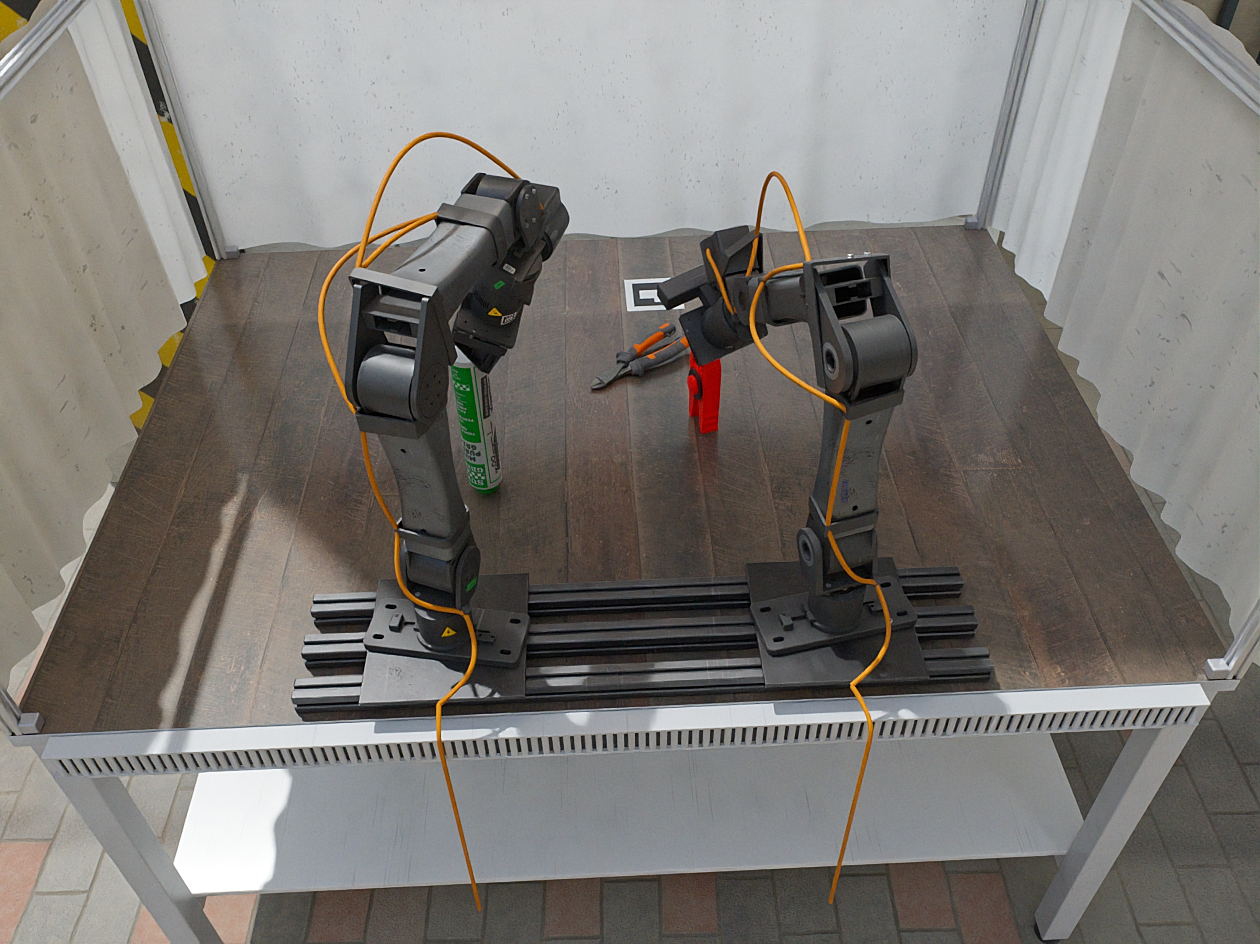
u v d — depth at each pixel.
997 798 1.714
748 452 1.571
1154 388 1.476
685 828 1.687
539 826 1.695
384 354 1.011
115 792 1.389
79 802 1.359
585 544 1.442
